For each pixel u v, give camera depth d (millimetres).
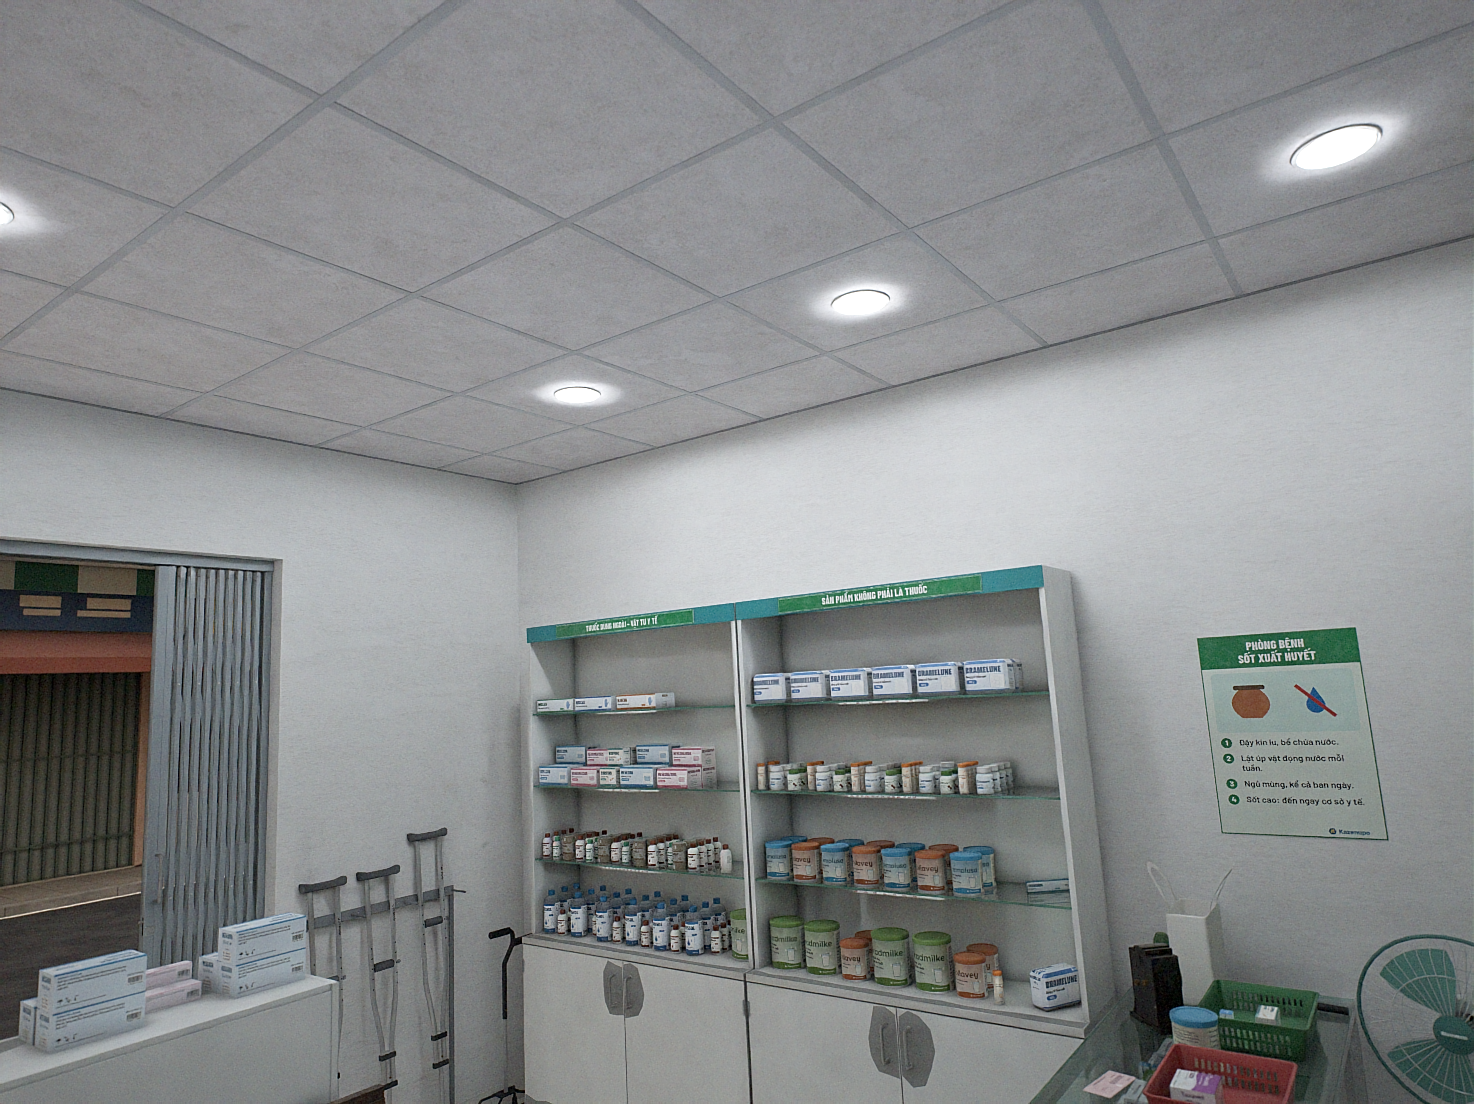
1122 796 2994
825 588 3723
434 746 4294
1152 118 1945
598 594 4472
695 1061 3441
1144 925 2921
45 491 3192
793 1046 3204
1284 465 2808
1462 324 2584
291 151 1899
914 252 2494
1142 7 1618
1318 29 1700
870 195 2191
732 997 3370
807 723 3678
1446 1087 2182
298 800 3753
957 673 3074
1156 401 3042
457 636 4476
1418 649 2576
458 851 4324
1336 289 2770
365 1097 2434
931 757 3357
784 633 3781
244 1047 2272
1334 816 2652
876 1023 3030
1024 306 2899
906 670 3173
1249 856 2770
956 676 3071
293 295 2549
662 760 3910
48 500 3195
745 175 2077
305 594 3890
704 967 3453
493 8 1538
